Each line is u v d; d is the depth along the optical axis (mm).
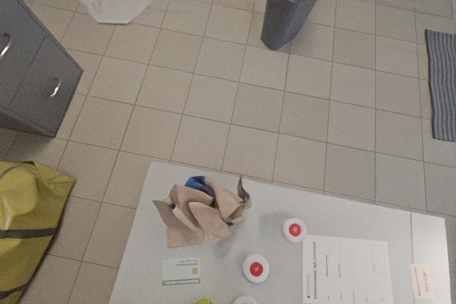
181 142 1395
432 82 1591
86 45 1554
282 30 1406
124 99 1456
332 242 570
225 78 1534
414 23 1745
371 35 1693
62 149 1348
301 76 1566
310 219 584
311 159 1403
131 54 1551
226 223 507
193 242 525
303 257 557
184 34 1617
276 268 548
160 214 536
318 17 1717
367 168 1404
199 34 1623
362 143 1449
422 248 577
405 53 1662
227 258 549
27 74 1105
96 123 1403
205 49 1590
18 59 1045
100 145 1366
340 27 1701
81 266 1183
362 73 1596
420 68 1631
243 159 1383
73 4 1644
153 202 523
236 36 1633
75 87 1452
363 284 546
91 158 1341
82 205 1267
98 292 1154
